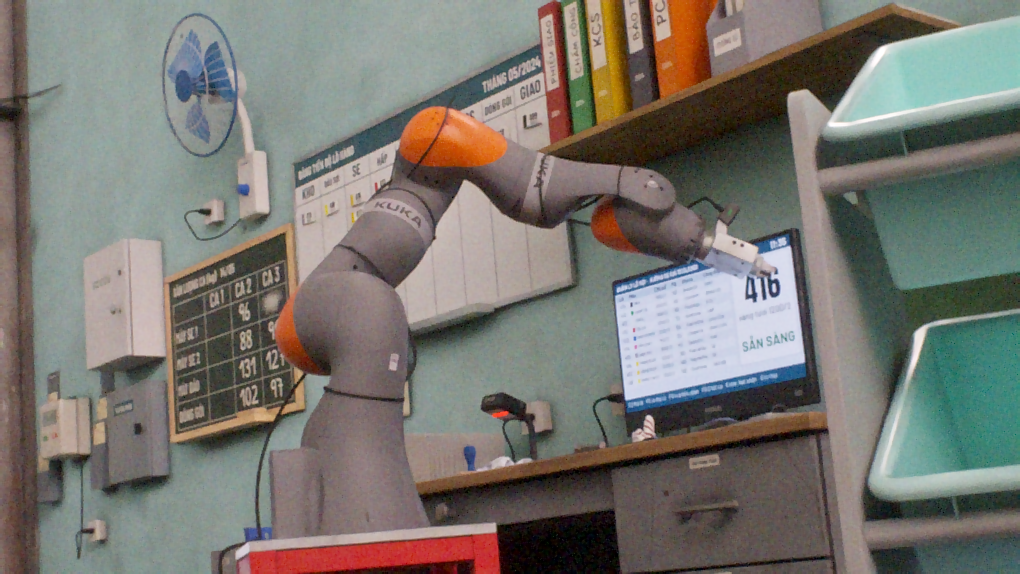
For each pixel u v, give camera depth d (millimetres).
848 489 943
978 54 1191
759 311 2855
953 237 995
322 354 2452
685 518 2287
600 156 3250
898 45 1216
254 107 4687
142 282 5029
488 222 3738
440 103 3920
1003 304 1971
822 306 967
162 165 5141
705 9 3023
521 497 2608
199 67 4443
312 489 2386
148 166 5222
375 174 4128
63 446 5354
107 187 5465
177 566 4891
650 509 2347
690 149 3249
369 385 2408
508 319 3682
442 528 2292
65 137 5780
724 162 3171
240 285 4658
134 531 5139
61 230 5755
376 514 2350
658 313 3059
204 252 4876
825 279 968
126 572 5168
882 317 1112
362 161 4180
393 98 4113
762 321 2848
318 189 4345
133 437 5017
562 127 3173
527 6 3698
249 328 4601
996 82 1192
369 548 2262
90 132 5607
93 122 5592
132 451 5017
